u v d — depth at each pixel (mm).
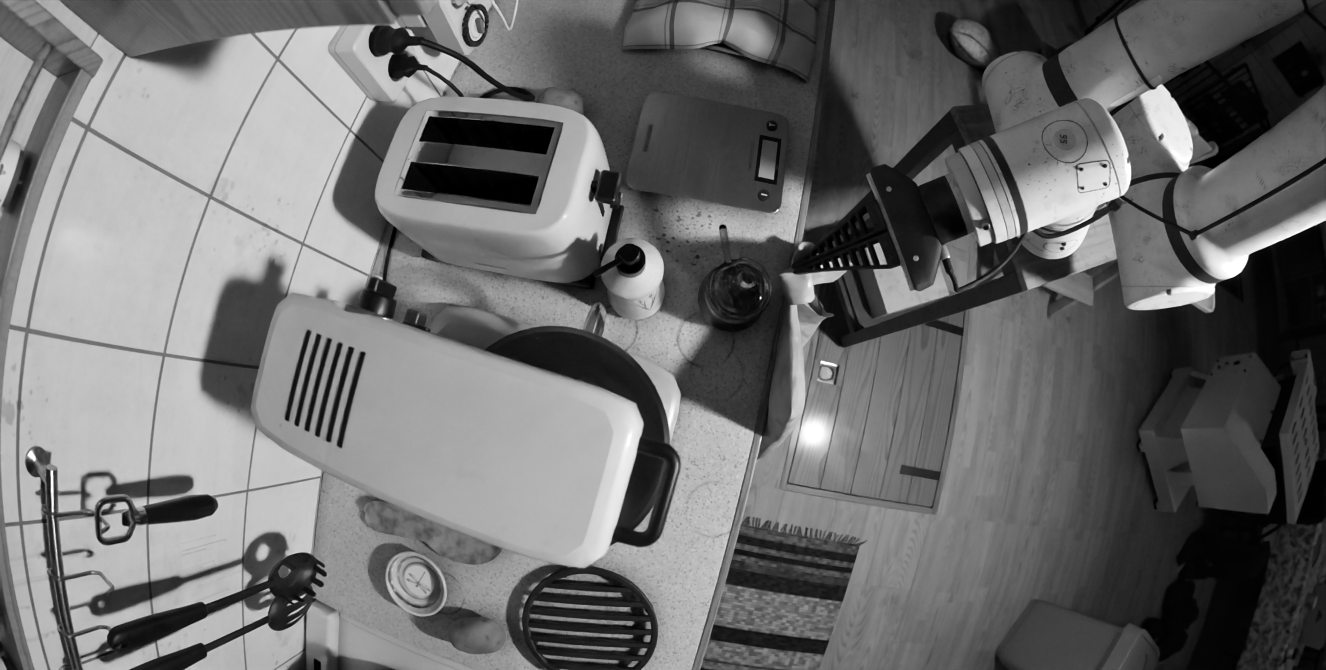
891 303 1310
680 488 583
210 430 342
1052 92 383
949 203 386
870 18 1773
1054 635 1182
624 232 629
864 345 1547
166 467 279
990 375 1554
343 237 523
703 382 604
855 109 1685
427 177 475
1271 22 130
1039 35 1862
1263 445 837
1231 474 934
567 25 678
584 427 284
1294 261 1527
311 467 532
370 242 586
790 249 636
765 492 1460
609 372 519
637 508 442
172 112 223
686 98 638
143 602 222
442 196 433
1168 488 1391
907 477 1487
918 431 1512
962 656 1389
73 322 167
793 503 1459
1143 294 465
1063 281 1344
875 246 1334
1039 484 1501
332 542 543
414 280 606
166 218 251
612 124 652
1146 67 274
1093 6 1767
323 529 545
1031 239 452
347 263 545
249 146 327
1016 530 1471
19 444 109
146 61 176
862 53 1735
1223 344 1668
